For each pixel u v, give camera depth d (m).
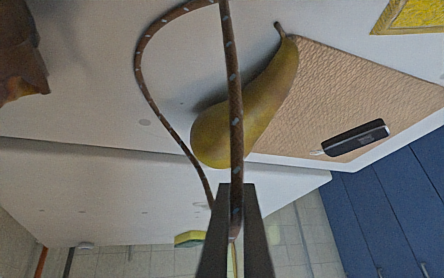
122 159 0.313
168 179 0.373
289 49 0.167
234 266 1.606
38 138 0.252
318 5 0.160
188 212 0.535
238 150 0.083
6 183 0.330
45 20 0.150
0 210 0.508
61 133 0.248
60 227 0.533
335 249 2.075
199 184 0.403
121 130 0.254
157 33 0.165
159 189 0.404
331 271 1.945
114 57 0.178
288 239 1.951
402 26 0.174
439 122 0.307
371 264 1.703
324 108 0.250
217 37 0.172
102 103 0.217
